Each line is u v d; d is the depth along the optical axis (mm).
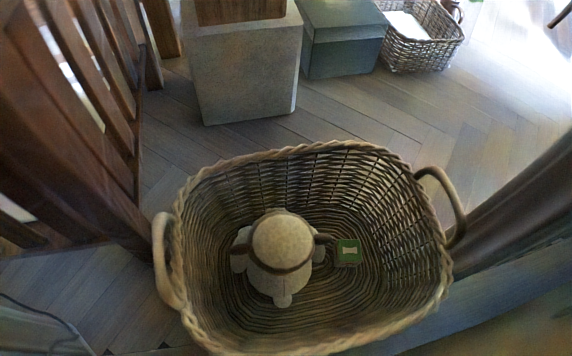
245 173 535
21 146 229
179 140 747
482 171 738
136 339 530
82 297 559
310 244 406
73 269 585
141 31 656
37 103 225
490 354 283
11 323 336
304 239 401
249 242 424
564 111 876
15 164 278
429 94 859
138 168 522
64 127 269
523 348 250
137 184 507
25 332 352
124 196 408
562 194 254
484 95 875
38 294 553
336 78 870
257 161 504
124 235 432
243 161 500
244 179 545
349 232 643
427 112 824
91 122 369
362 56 824
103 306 555
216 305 533
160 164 713
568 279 602
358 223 653
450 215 676
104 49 440
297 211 661
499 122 824
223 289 576
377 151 519
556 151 273
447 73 911
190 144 742
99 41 420
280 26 567
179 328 545
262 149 742
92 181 316
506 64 966
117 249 611
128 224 407
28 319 386
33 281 565
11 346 299
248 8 547
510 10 1180
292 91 729
